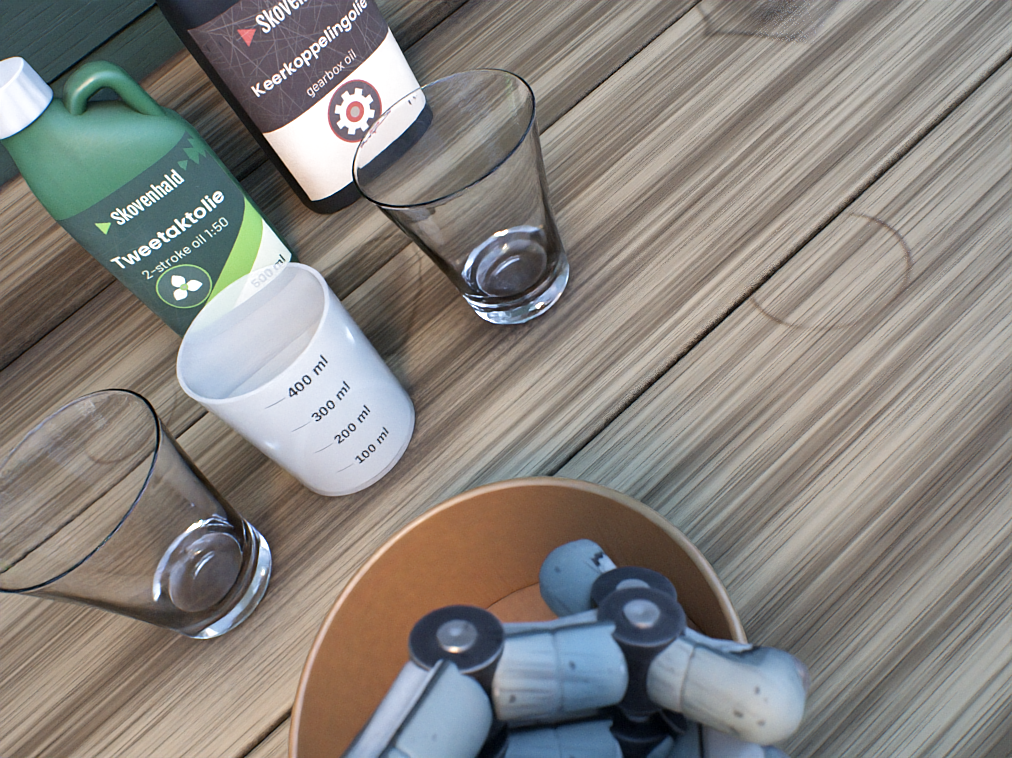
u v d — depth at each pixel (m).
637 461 0.371
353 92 0.526
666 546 0.274
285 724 0.361
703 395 0.378
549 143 0.527
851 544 0.316
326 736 0.284
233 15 0.461
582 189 0.490
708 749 0.124
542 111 0.549
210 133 0.607
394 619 0.316
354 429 0.387
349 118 0.532
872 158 0.422
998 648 0.279
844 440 0.341
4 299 0.585
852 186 0.417
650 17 0.566
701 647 0.121
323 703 0.287
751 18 0.524
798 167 0.437
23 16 0.512
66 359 0.588
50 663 0.430
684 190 0.458
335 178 0.548
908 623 0.294
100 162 0.440
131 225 0.466
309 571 0.403
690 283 0.419
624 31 0.568
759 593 0.318
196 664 0.396
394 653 0.320
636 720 0.133
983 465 0.315
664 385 0.389
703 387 0.381
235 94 0.494
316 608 0.389
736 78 0.496
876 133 0.431
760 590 0.319
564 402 0.405
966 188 0.390
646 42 0.554
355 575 0.298
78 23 0.530
